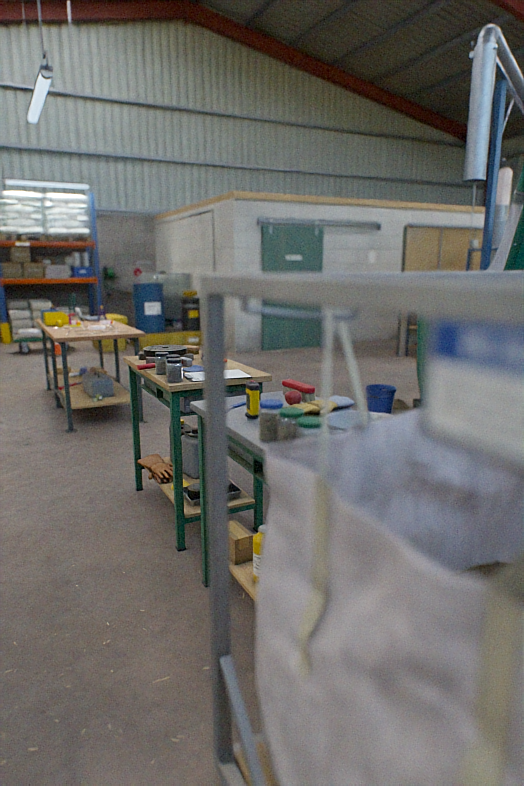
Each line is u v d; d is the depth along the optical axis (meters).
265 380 2.698
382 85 14.560
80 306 11.697
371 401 5.165
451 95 14.547
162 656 1.976
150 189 12.481
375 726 0.787
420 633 0.676
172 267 11.523
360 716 0.821
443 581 0.631
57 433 4.671
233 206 8.450
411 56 12.840
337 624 0.887
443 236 8.583
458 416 0.503
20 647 2.026
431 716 0.681
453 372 0.503
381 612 0.755
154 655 1.981
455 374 0.501
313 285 0.707
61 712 1.728
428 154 15.818
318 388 6.376
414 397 5.908
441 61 12.828
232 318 8.949
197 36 12.210
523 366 0.435
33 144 11.191
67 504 3.258
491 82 4.365
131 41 11.619
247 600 2.307
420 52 12.585
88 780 1.498
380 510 1.330
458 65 12.881
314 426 1.473
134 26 11.616
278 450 1.088
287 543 1.051
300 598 1.023
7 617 2.202
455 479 1.386
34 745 1.609
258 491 2.857
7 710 1.737
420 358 5.084
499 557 1.599
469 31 11.415
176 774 1.514
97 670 1.908
